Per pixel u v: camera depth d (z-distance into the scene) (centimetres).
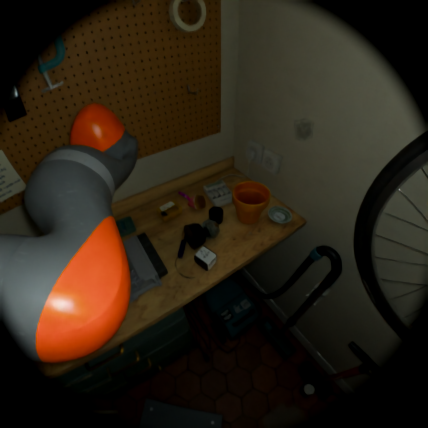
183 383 113.1
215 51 67.8
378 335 70.4
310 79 56.8
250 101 81.5
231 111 90.6
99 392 81.2
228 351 125.5
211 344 128.8
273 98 71.4
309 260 81.0
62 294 16.7
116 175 38.4
